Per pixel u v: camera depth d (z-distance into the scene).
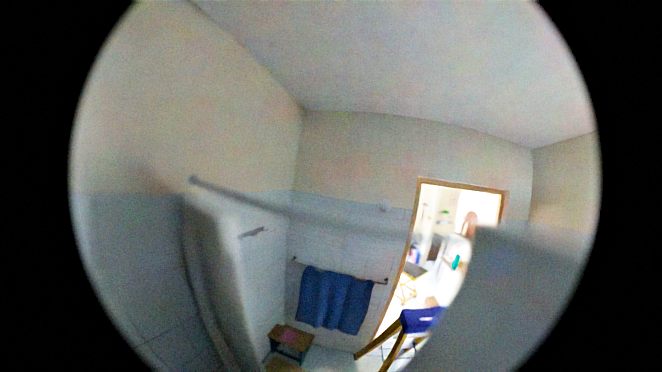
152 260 0.232
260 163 0.813
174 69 0.249
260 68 0.637
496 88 0.411
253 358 0.264
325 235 1.138
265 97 0.741
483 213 1.422
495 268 0.114
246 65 0.545
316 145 1.199
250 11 0.299
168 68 0.227
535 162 0.645
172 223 0.336
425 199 3.887
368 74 0.667
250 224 0.773
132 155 0.190
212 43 0.337
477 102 0.582
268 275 0.955
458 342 0.101
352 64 0.611
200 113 0.407
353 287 0.945
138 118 0.187
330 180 1.154
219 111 0.490
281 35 0.445
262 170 0.839
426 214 3.603
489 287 0.109
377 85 0.748
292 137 1.111
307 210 1.185
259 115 0.732
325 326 0.989
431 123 0.989
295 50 0.541
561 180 0.337
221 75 0.441
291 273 1.193
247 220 0.748
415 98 0.778
